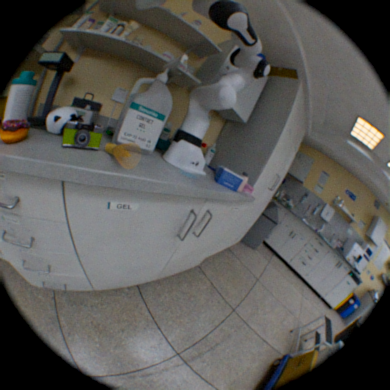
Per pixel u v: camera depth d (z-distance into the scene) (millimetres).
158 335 368
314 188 1852
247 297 889
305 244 1474
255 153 806
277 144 697
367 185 705
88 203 217
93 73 311
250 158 834
